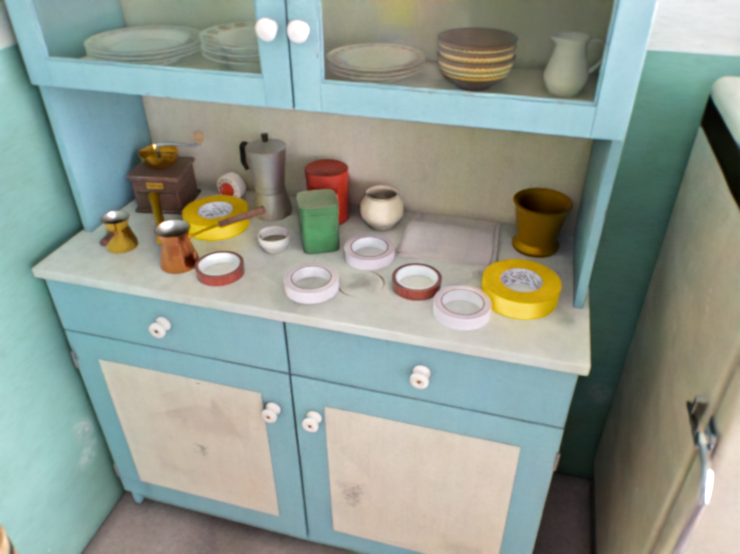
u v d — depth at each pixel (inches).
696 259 40.67
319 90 40.45
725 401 31.73
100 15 51.67
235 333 48.20
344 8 48.93
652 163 49.77
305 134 56.16
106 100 53.95
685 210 45.32
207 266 49.96
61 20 47.65
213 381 52.31
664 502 39.52
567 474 72.74
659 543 39.13
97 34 50.30
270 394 51.21
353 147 55.57
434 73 46.42
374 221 53.34
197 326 48.95
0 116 46.70
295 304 45.87
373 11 48.45
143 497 69.86
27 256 51.35
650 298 52.15
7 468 52.76
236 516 63.76
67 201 54.89
